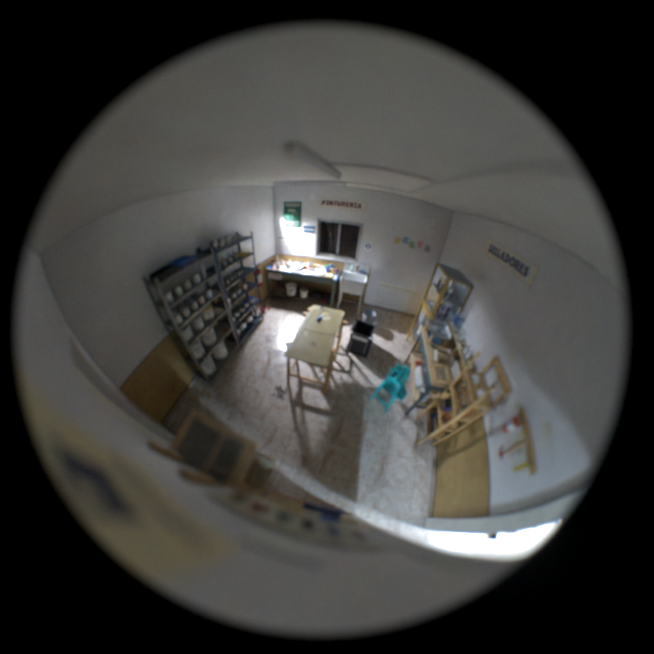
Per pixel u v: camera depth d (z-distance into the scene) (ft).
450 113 0.434
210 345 8.110
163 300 4.736
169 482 1.063
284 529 1.266
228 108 0.618
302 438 6.785
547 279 2.124
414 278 12.097
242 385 8.514
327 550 0.968
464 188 2.449
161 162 1.234
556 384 1.571
